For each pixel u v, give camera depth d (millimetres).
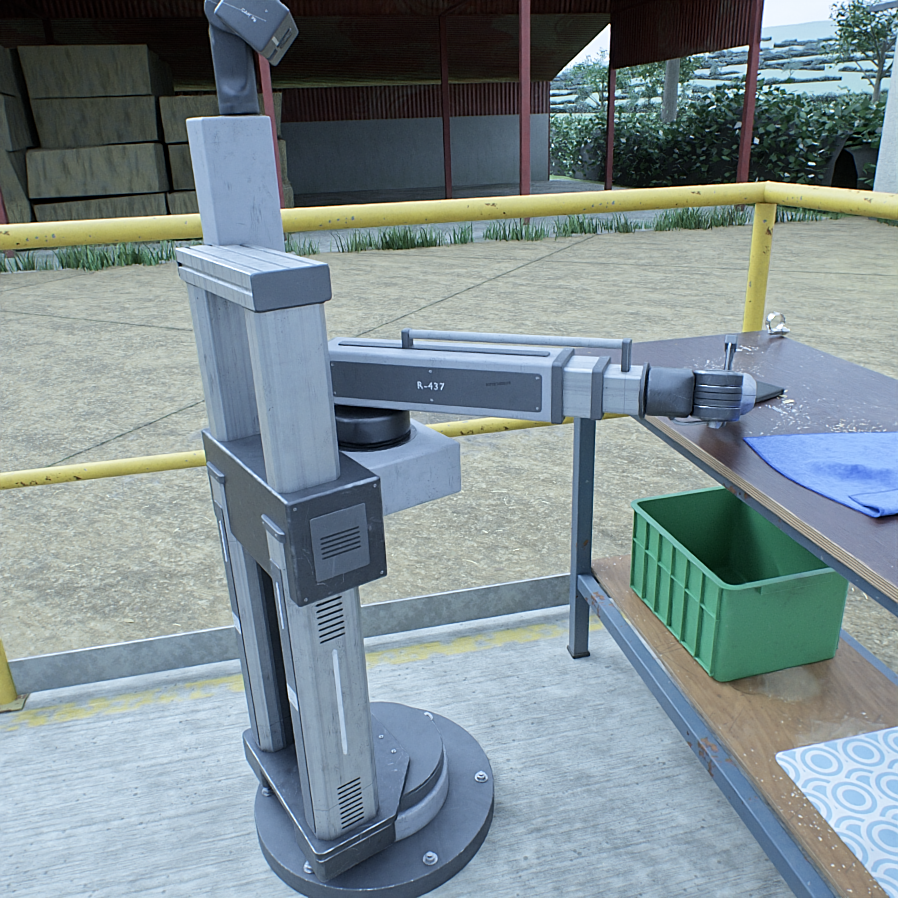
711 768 1381
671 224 14398
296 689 1243
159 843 1552
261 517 1178
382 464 1234
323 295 1054
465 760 1664
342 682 1266
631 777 1666
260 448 1285
